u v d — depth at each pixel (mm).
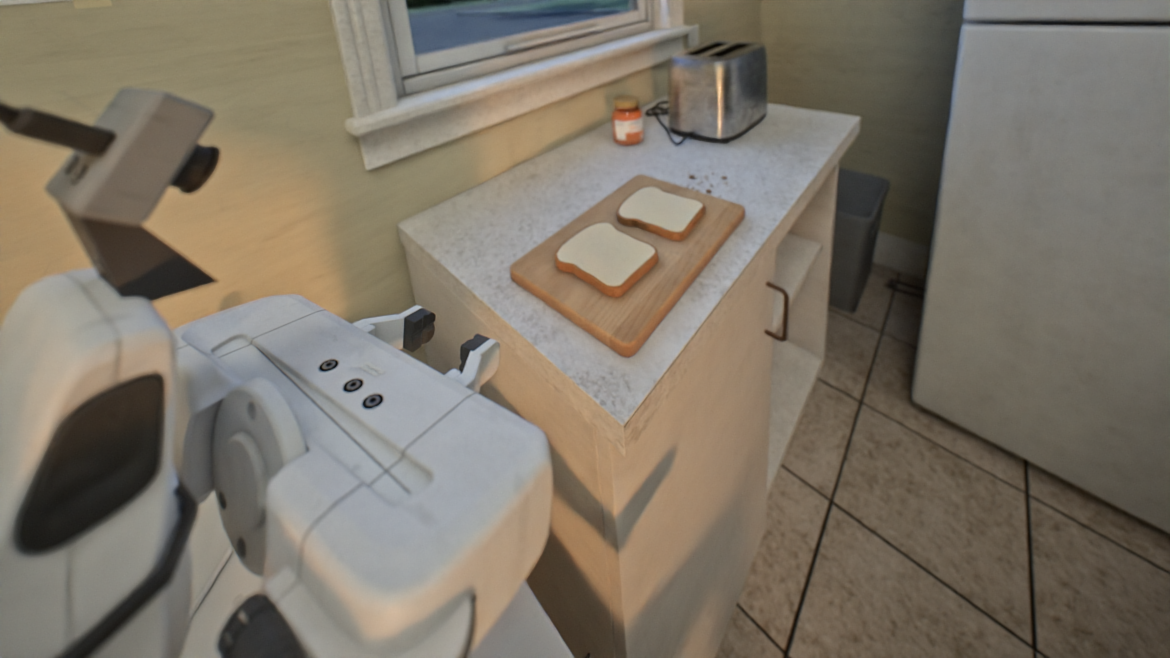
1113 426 848
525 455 150
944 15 1366
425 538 121
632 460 424
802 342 1205
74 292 118
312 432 159
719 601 680
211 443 171
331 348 205
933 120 1447
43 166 439
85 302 113
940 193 969
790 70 1750
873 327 1388
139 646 99
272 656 104
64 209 119
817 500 962
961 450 1030
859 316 1434
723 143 915
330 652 106
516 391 513
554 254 573
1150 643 729
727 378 594
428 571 114
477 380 208
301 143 606
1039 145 834
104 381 100
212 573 384
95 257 117
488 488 137
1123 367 820
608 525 426
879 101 1548
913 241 1570
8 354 111
